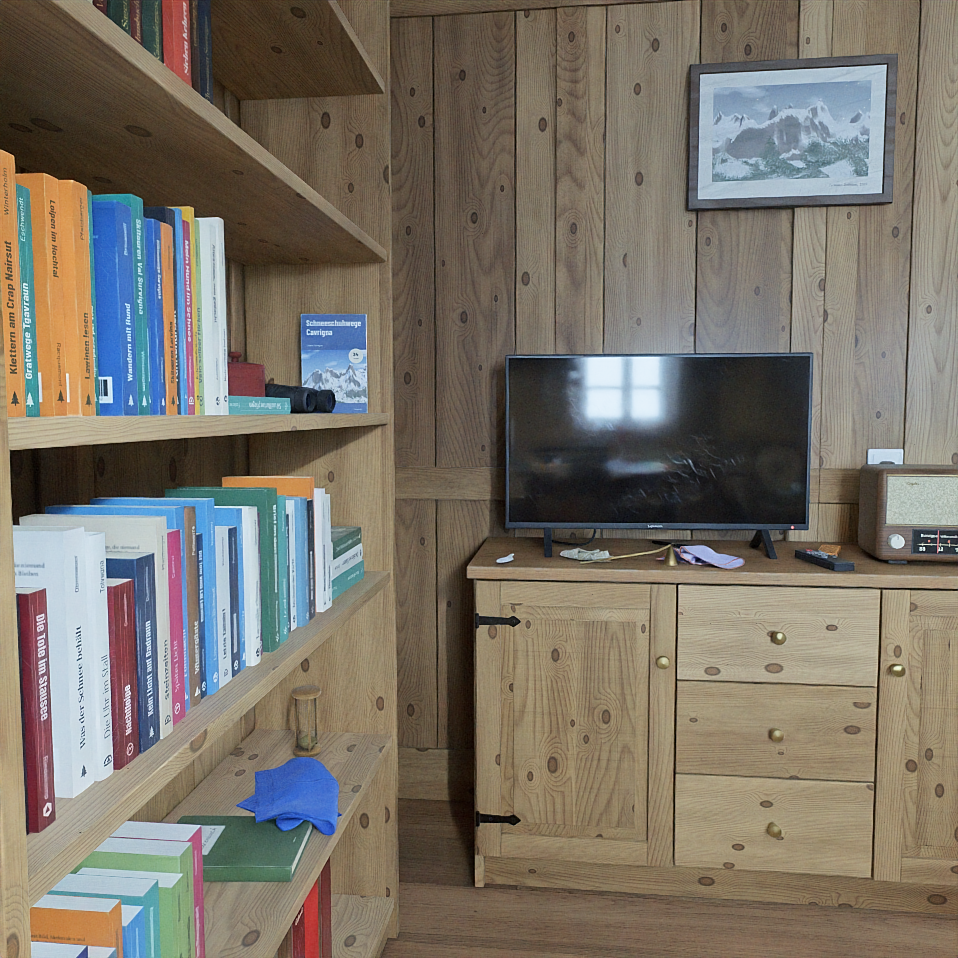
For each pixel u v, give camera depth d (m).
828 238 2.100
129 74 0.719
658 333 2.176
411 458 2.279
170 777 0.768
